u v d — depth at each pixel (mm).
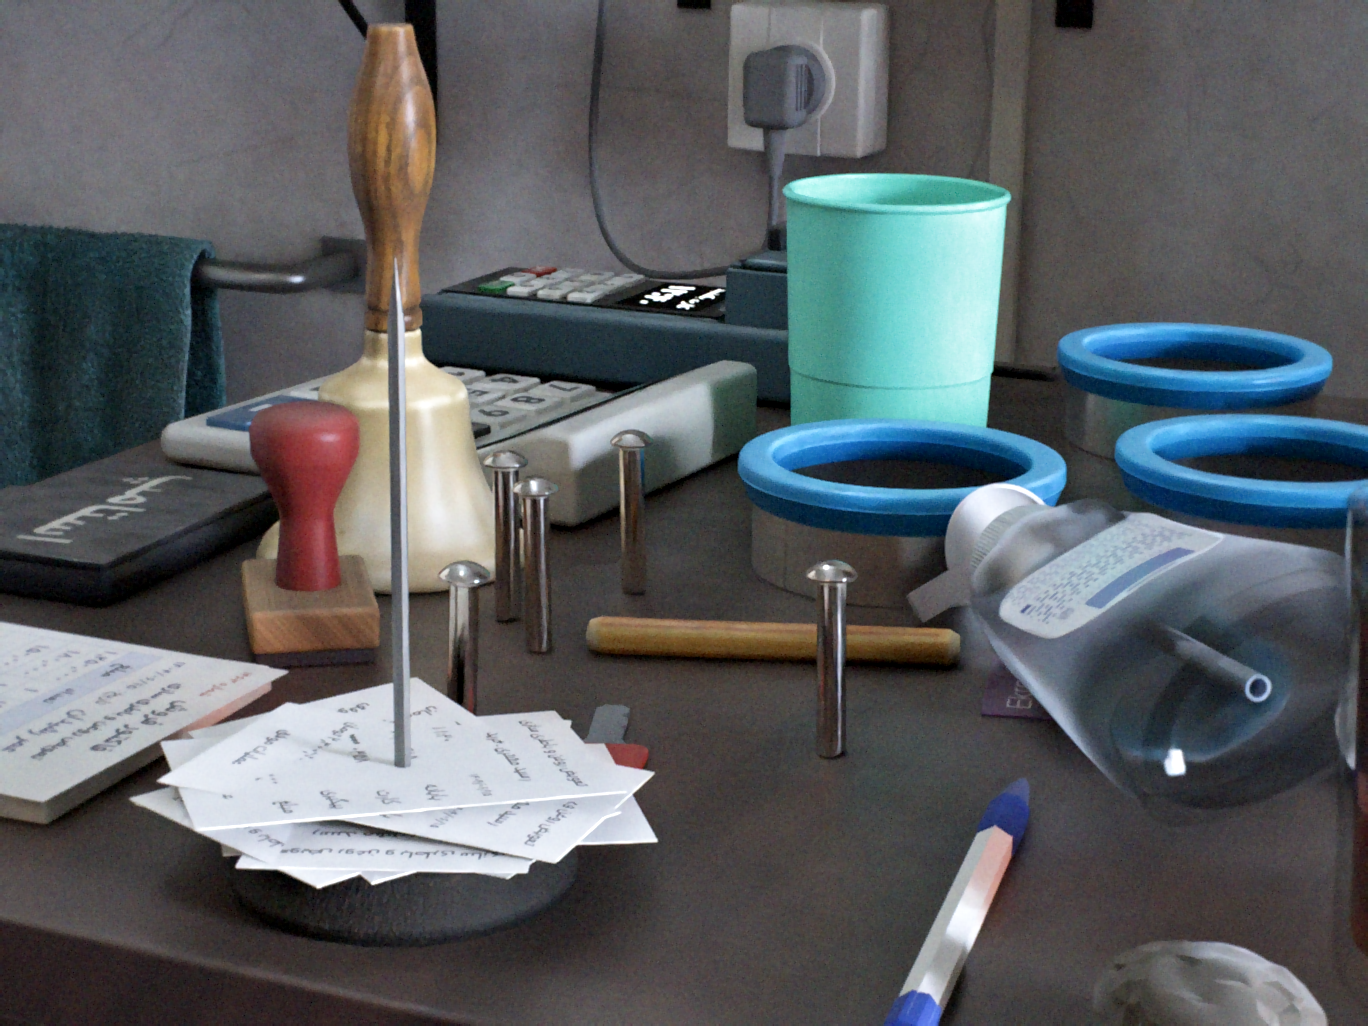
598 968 514
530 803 537
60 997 532
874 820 591
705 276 1304
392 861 510
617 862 565
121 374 1445
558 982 507
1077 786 613
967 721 655
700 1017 494
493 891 529
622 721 646
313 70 1435
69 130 1511
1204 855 573
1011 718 658
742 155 1342
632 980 509
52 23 1499
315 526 697
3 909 536
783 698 670
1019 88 1266
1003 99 1271
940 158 1299
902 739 642
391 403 528
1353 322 1234
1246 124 1233
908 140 1304
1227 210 1246
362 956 517
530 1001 499
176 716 629
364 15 1414
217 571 772
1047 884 557
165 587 756
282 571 701
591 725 643
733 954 521
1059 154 1274
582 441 812
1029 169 1282
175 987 519
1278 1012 463
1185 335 979
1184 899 550
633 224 1377
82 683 651
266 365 1493
